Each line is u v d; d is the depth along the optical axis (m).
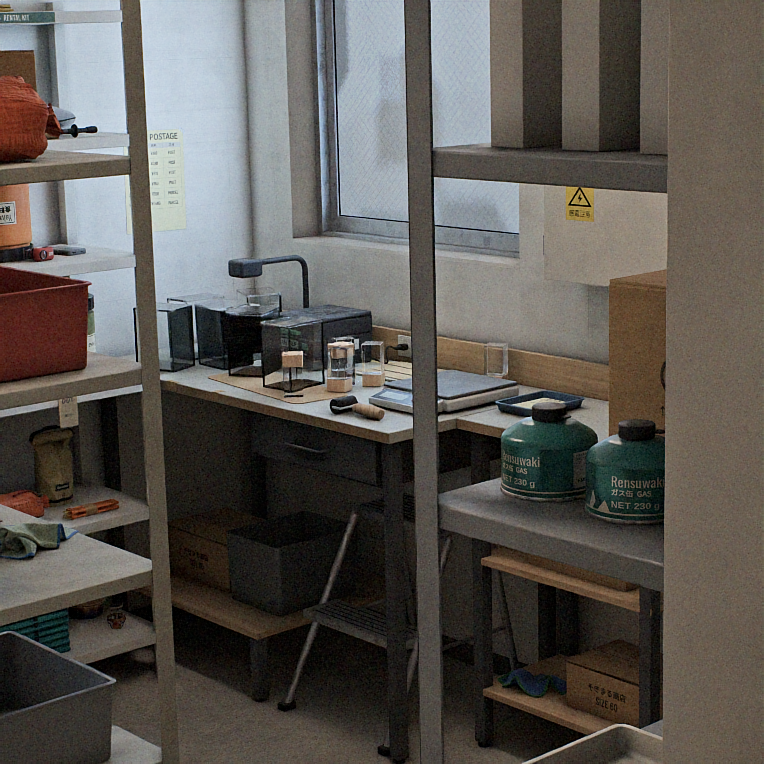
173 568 5.174
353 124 5.162
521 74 1.774
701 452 1.492
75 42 4.879
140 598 5.291
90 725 3.084
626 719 4.065
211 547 5.005
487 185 4.747
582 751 2.095
